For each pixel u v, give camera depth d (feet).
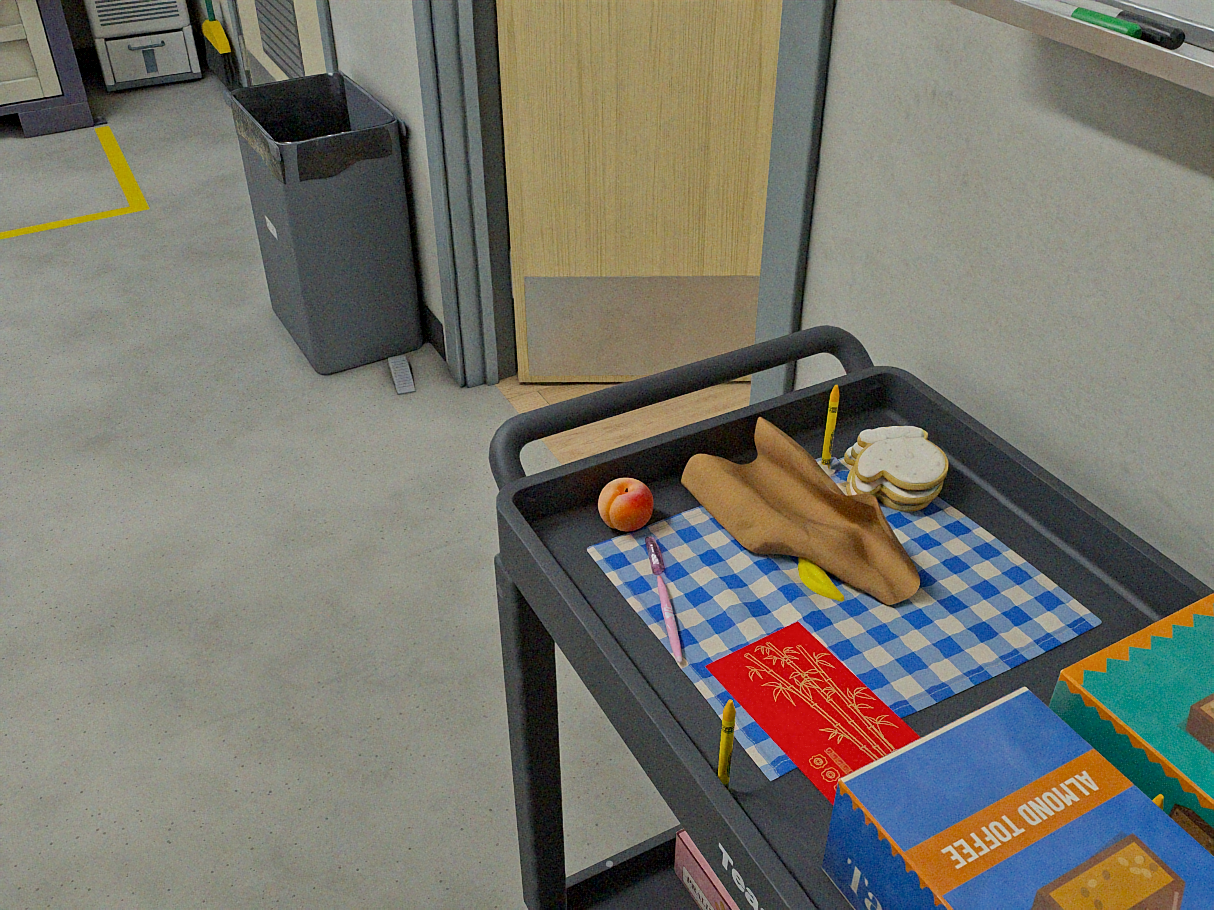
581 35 7.008
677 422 8.163
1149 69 2.413
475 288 8.095
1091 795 2.150
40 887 5.183
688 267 7.960
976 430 3.376
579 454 7.858
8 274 10.091
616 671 2.619
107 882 5.205
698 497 3.294
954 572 3.091
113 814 5.504
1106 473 3.199
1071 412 3.251
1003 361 3.437
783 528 3.075
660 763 2.533
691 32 6.996
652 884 4.568
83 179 11.804
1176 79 2.364
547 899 4.166
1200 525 2.960
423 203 8.208
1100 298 3.041
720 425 3.414
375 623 6.551
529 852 3.990
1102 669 2.408
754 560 3.113
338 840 5.385
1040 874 2.015
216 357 8.920
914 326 3.760
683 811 2.490
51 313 9.511
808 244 4.158
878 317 3.917
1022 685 2.766
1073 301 3.127
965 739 2.261
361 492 7.532
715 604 2.987
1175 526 3.034
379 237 8.295
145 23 13.652
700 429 3.389
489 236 7.923
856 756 2.589
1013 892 1.987
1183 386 2.884
